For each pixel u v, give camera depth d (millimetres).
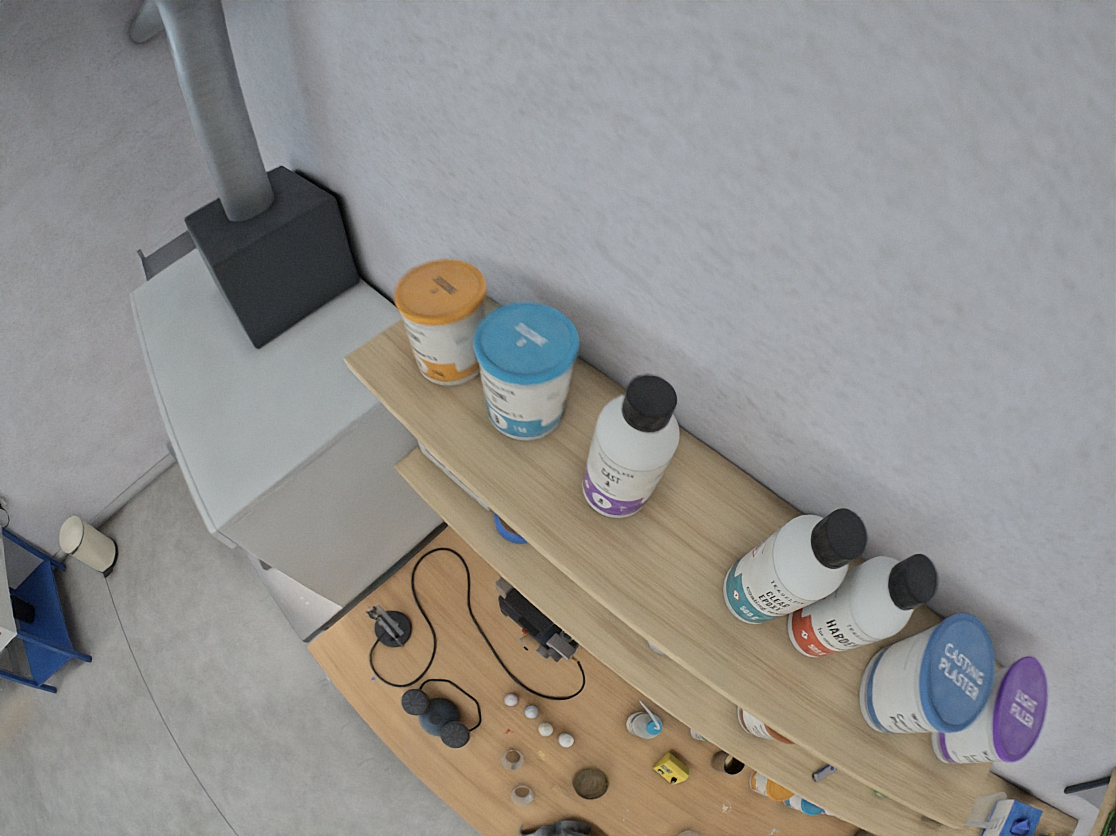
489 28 389
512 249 593
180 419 782
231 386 841
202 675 1580
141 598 1787
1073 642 152
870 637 258
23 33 637
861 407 336
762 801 719
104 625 1615
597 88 358
